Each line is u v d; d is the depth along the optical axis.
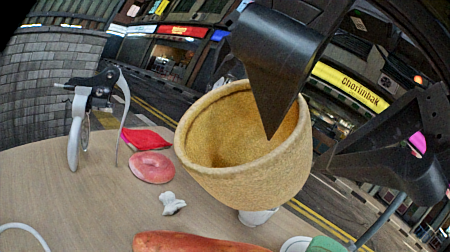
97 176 0.216
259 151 0.144
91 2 0.382
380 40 0.113
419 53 0.079
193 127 0.110
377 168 0.056
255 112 0.130
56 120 0.769
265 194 0.086
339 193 3.823
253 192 0.082
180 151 0.086
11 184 0.070
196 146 0.115
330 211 2.576
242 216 0.296
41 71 0.394
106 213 0.179
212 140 0.133
